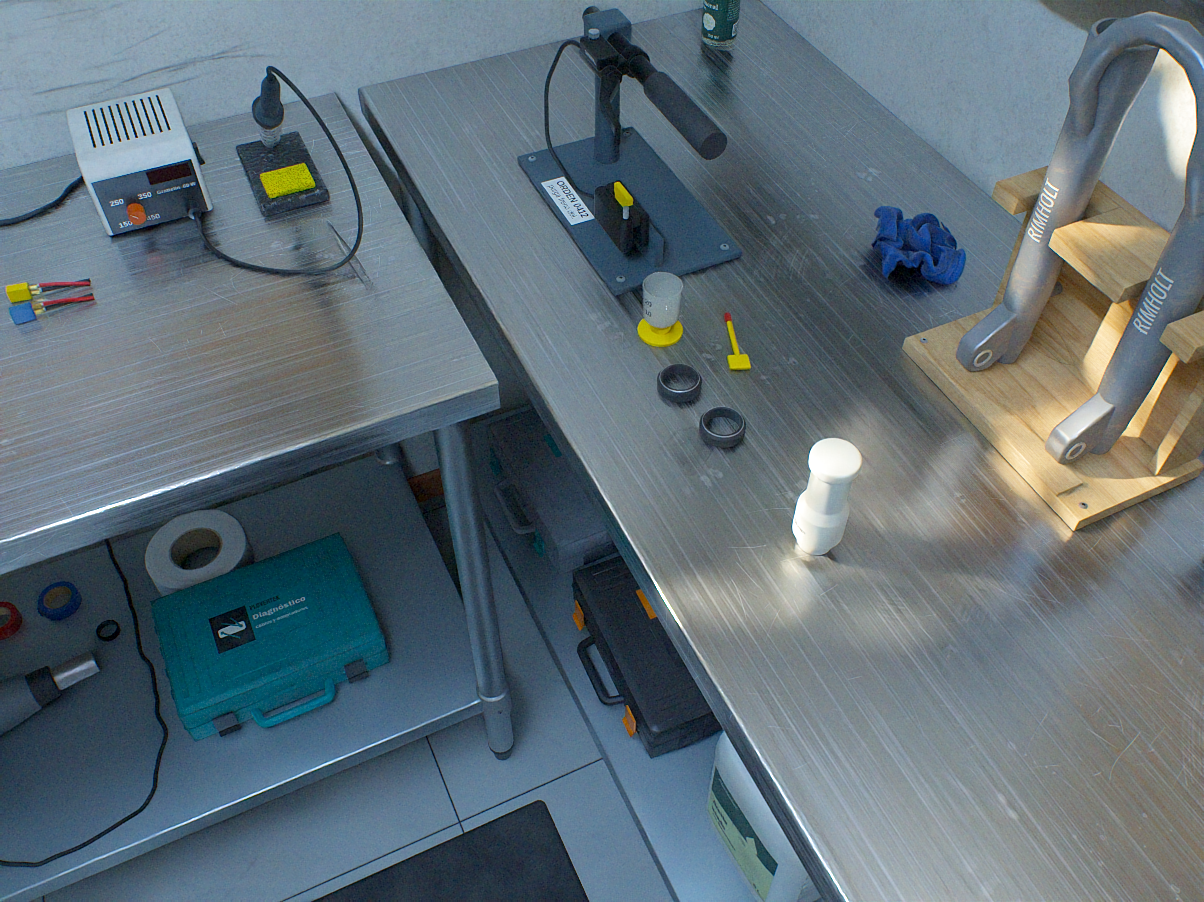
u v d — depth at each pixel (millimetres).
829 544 917
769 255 1210
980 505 976
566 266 1196
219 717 1510
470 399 1078
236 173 1309
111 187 1181
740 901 1404
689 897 1407
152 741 1548
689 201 1262
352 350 1106
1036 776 807
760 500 979
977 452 1018
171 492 990
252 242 1222
